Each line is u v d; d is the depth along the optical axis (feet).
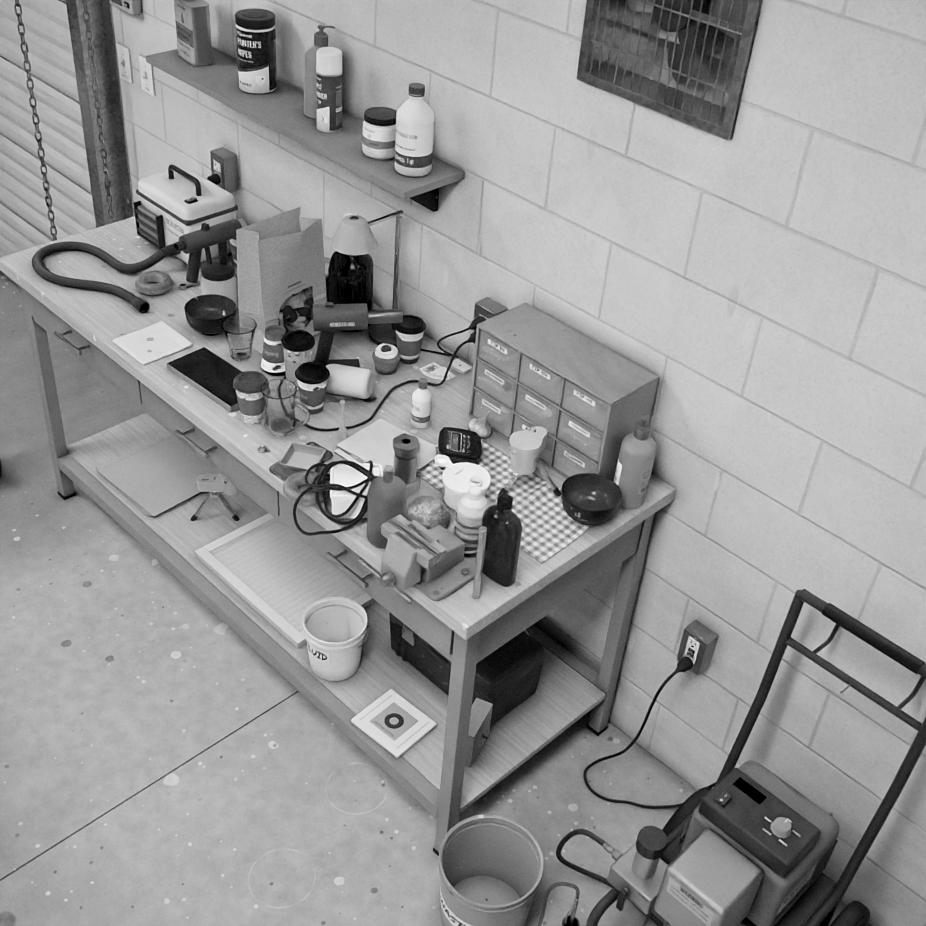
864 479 7.851
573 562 8.464
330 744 10.579
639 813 10.237
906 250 6.981
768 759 9.639
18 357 15.047
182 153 12.468
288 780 10.240
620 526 8.739
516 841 9.252
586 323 9.145
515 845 9.282
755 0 6.996
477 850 9.417
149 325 10.435
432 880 9.574
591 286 8.949
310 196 11.111
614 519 8.786
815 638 8.736
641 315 8.701
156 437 12.987
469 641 8.126
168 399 9.691
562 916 9.405
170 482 12.334
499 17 8.539
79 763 10.220
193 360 9.940
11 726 10.477
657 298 8.523
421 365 10.247
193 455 12.721
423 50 9.239
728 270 7.971
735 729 9.784
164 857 9.560
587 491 8.880
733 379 8.316
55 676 10.964
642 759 10.703
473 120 9.150
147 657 11.231
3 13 13.826
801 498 8.302
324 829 9.878
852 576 8.252
